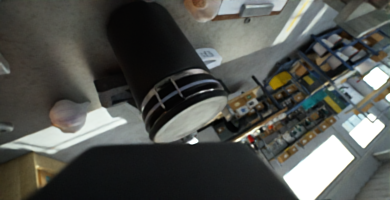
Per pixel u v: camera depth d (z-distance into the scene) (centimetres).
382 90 352.8
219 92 18.2
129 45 20.3
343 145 581.0
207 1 23.8
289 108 572.3
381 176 499.3
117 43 21.8
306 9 241.9
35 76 24.2
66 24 21.1
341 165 543.9
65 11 20.0
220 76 269.1
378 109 689.1
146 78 18.1
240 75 311.9
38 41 21.0
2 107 25.3
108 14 22.8
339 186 494.8
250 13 36.0
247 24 41.6
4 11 17.3
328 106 607.4
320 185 500.1
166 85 17.6
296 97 600.3
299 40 329.4
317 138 573.8
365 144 600.3
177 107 15.9
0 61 19.0
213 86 18.8
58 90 28.1
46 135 165.0
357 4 62.9
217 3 24.6
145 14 21.9
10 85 23.4
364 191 490.2
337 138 590.4
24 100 26.3
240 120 425.0
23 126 30.2
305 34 320.5
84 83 29.8
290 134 542.3
